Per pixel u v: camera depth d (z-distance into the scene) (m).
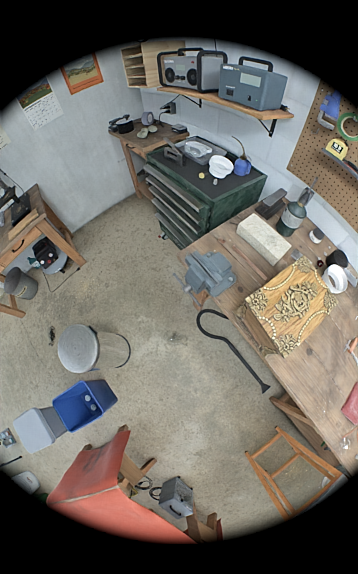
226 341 1.465
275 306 0.498
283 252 0.680
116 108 1.072
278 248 0.687
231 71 0.355
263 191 0.990
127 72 0.615
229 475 1.071
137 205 2.042
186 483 1.063
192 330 1.543
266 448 1.141
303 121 0.469
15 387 1.369
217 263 0.662
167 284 1.689
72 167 1.324
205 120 0.891
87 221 1.993
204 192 0.824
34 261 1.710
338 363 0.572
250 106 0.450
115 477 0.623
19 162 0.915
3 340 1.552
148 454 1.183
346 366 0.562
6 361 1.467
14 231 0.952
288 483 0.954
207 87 0.525
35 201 1.065
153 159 0.941
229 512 0.889
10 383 1.381
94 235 1.930
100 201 1.891
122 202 2.079
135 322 1.586
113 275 1.746
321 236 0.723
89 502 0.499
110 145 1.383
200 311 1.568
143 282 1.706
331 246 0.757
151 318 1.592
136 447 1.208
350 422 0.467
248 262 0.728
